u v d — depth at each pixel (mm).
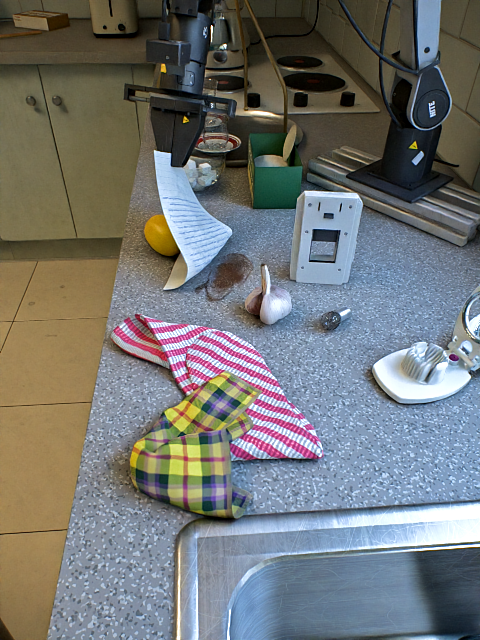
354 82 1411
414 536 406
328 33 1810
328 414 504
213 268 703
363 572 415
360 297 654
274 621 455
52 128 1901
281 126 1136
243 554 393
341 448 473
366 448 473
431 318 622
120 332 565
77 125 1888
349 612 459
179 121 655
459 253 738
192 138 658
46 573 1256
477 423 497
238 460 462
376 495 436
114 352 571
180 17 603
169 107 646
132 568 387
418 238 770
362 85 1409
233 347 564
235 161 954
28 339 1921
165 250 699
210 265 708
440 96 711
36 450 1535
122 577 381
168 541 403
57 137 1911
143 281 677
